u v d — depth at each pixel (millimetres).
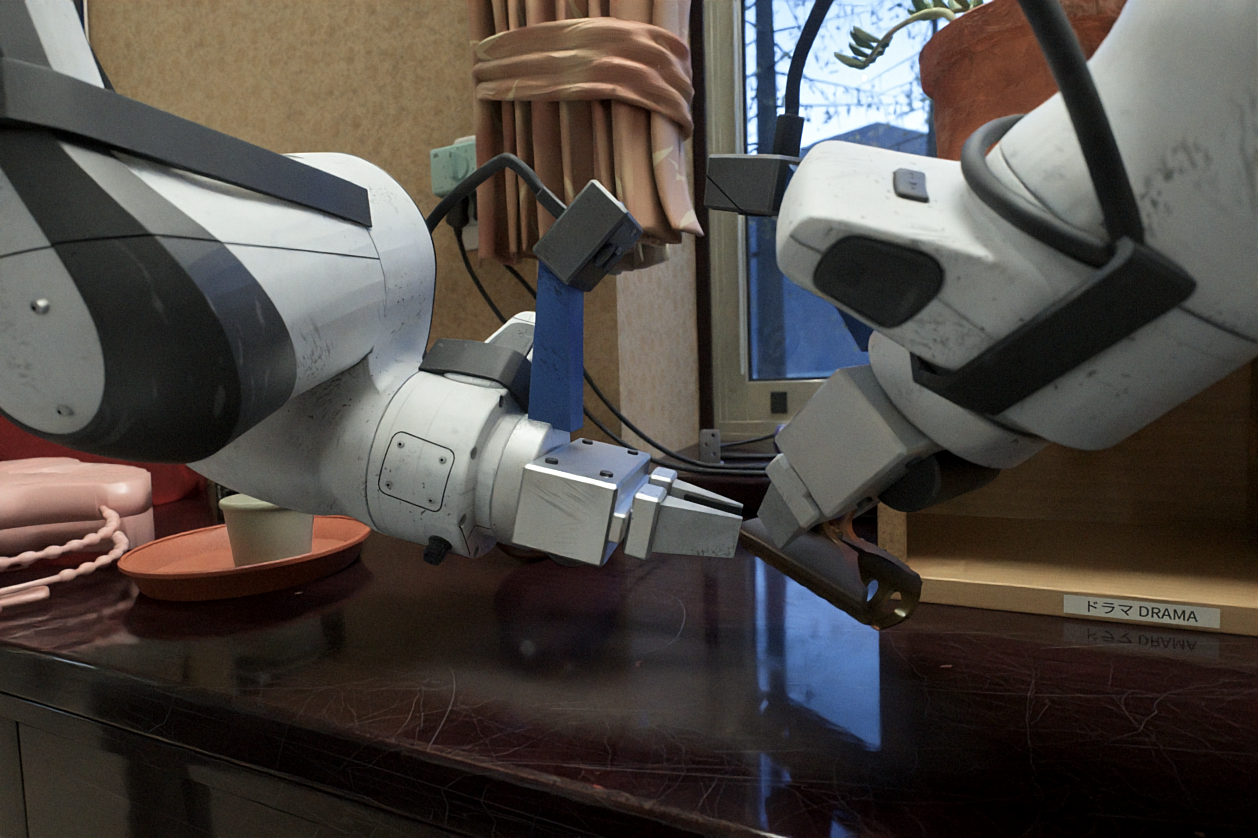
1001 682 263
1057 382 166
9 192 171
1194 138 134
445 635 330
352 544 450
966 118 372
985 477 230
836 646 301
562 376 292
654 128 435
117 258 175
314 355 239
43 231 171
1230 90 128
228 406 203
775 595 372
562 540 265
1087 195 148
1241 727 226
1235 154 131
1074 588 326
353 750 242
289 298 219
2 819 372
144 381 184
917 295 170
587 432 652
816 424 221
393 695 269
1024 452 200
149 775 311
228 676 292
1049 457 465
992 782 200
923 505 215
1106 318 144
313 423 289
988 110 361
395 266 277
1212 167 134
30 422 193
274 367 216
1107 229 140
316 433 289
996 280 160
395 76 714
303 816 258
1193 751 213
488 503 285
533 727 240
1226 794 192
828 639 309
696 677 275
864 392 206
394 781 235
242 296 199
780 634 317
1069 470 461
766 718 241
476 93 486
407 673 288
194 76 843
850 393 207
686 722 240
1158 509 442
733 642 309
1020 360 160
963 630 315
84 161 175
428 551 284
